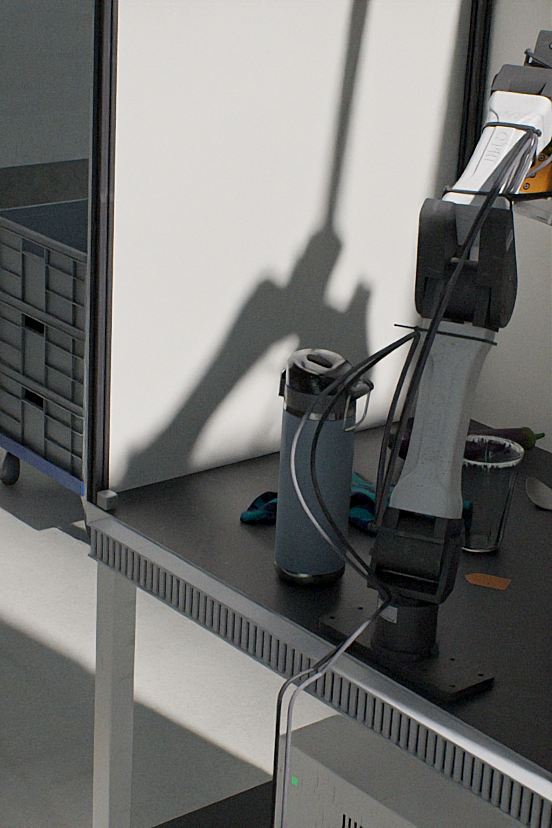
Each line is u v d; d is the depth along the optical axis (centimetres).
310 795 221.4
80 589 364.4
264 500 222.8
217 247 224.0
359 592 202.3
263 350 234.0
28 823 285.8
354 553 183.0
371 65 231.2
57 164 599.9
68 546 383.3
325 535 182.3
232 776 301.7
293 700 179.7
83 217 403.6
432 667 184.4
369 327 245.1
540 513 225.9
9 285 387.0
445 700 180.1
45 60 585.3
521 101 191.2
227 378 231.5
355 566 183.3
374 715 182.7
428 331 172.9
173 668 335.6
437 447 183.6
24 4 574.5
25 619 351.0
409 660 185.3
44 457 387.2
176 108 213.6
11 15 572.8
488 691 182.5
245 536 214.9
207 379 229.3
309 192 230.9
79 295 365.5
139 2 205.9
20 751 305.7
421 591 184.0
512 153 183.2
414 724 177.6
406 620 184.2
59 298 371.8
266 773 303.2
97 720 232.2
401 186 241.1
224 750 309.4
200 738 312.7
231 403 233.2
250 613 196.7
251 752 309.2
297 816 224.3
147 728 314.9
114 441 222.7
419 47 235.6
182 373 226.4
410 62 235.4
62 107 594.6
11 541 384.2
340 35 226.5
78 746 308.2
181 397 227.5
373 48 230.6
